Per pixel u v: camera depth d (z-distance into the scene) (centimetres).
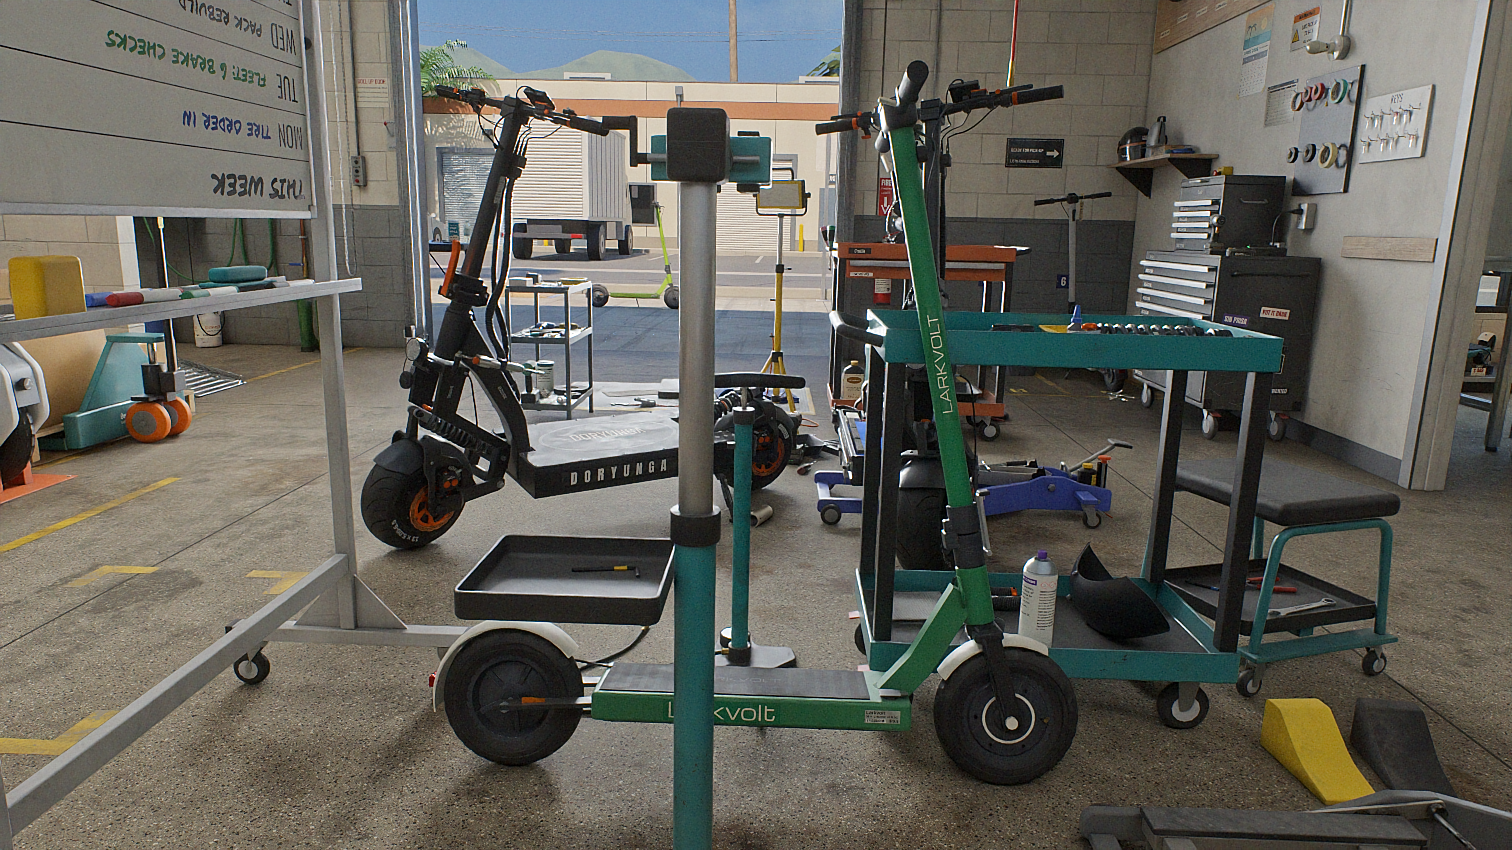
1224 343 166.4
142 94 126.8
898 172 161.2
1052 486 318.9
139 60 126.1
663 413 337.5
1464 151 345.2
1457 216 349.6
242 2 149.3
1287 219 468.2
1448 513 339.8
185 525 297.5
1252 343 166.2
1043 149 664.7
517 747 168.3
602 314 999.6
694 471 108.1
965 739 165.9
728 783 166.5
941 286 259.7
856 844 150.8
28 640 215.9
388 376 583.1
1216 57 551.3
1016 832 154.6
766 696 161.4
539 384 473.9
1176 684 186.1
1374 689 206.2
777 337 441.0
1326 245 433.7
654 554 122.6
